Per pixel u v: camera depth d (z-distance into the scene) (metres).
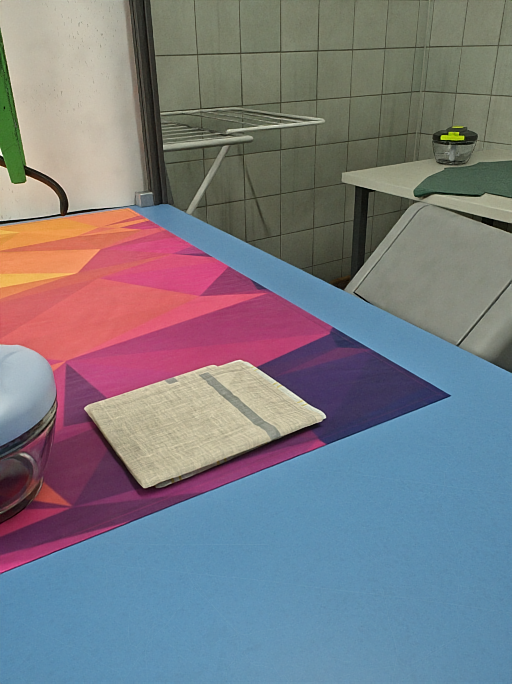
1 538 0.394
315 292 0.775
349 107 2.183
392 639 0.322
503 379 0.566
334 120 2.166
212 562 0.373
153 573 0.366
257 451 0.472
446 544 0.382
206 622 0.334
